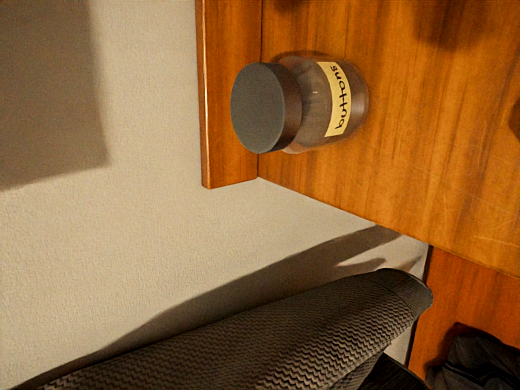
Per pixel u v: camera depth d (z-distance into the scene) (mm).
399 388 377
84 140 255
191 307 362
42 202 249
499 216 188
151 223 307
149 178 294
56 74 234
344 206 270
